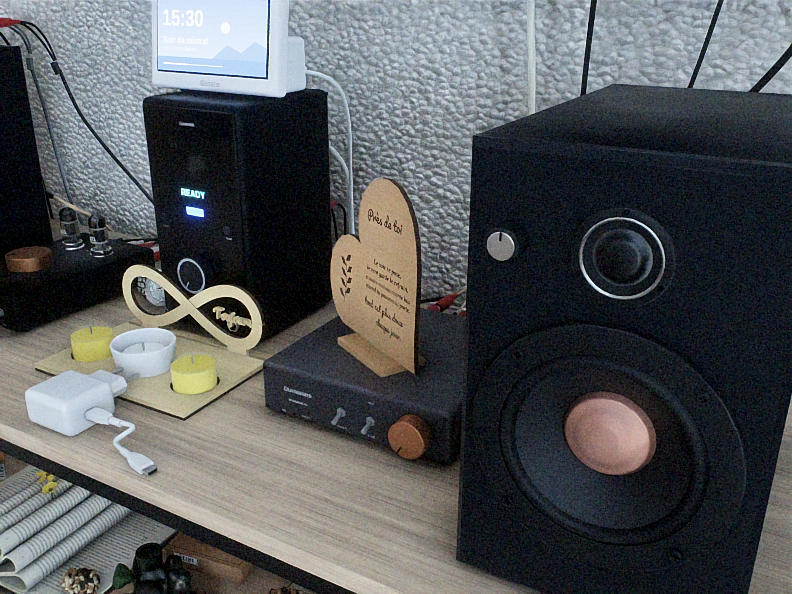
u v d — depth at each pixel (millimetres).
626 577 403
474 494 435
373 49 821
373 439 576
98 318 801
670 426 367
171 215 729
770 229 314
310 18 848
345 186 897
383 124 845
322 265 804
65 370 678
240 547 512
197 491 529
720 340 339
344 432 599
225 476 545
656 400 361
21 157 914
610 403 387
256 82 672
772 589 444
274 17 650
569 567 419
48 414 590
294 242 754
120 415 621
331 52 848
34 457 609
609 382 378
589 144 350
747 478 353
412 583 448
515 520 427
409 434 537
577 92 728
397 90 823
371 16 810
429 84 802
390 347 598
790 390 334
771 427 340
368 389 566
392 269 572
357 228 908
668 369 349
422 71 801
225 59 683
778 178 307
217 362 694
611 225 345
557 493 408
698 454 353
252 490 530
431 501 520
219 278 724
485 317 394
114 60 1017
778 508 513
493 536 438
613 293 354
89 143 1094
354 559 467
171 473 548
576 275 359
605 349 362
